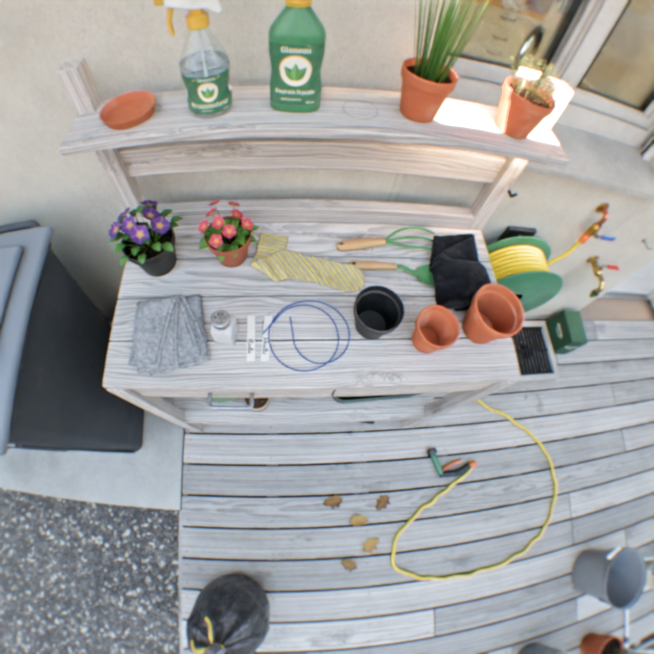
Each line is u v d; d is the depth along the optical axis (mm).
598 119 778
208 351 769
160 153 699
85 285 1353
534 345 1675
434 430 1538
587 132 823
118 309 803
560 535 1327
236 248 780
